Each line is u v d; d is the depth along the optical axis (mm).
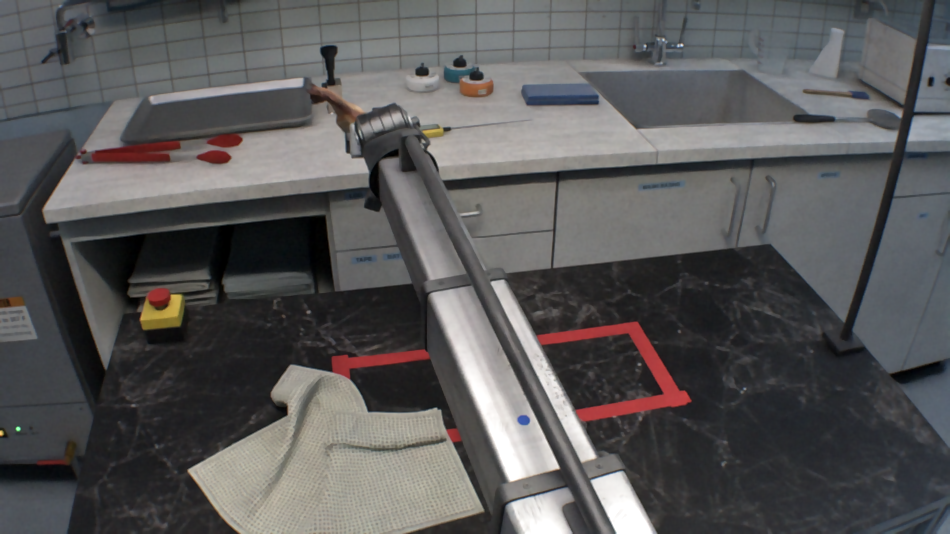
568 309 1267
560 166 1414
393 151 833
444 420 1041
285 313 1259
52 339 1523
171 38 1713
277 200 1390
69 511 1732
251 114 1615
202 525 867
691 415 1039
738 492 909
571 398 1077
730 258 1404
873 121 1614
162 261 1627
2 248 1380
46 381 1580
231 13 1714
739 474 936
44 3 1581
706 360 1144
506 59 1918
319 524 855
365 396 1083
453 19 1834
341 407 1048
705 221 1580
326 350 1174
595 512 447
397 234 789
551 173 1447
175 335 1178
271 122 1510
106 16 1642
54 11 1599
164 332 1171
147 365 1133
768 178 1537
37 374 1565
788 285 1321
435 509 899
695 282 1333
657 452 979
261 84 1745
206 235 1720
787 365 1125
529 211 1484
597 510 448
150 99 1699
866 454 946
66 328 1562
